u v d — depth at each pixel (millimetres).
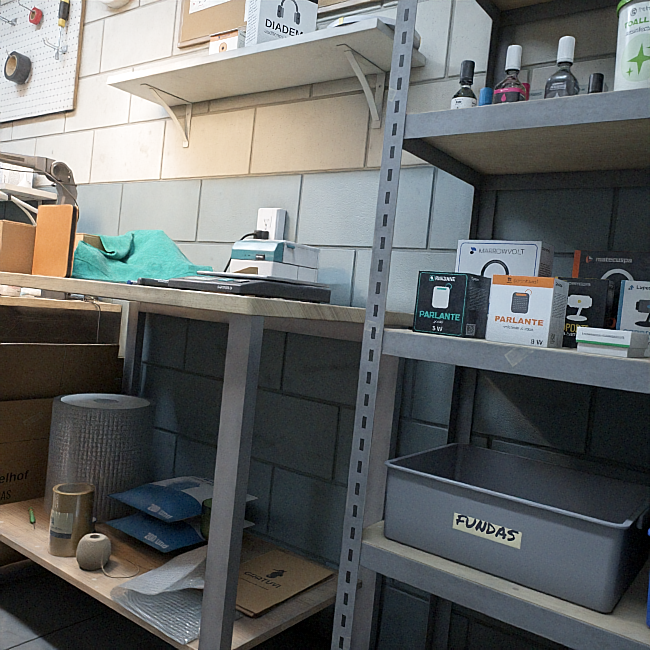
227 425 1059
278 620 1249
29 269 1524
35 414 1814
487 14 1339
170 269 1614
